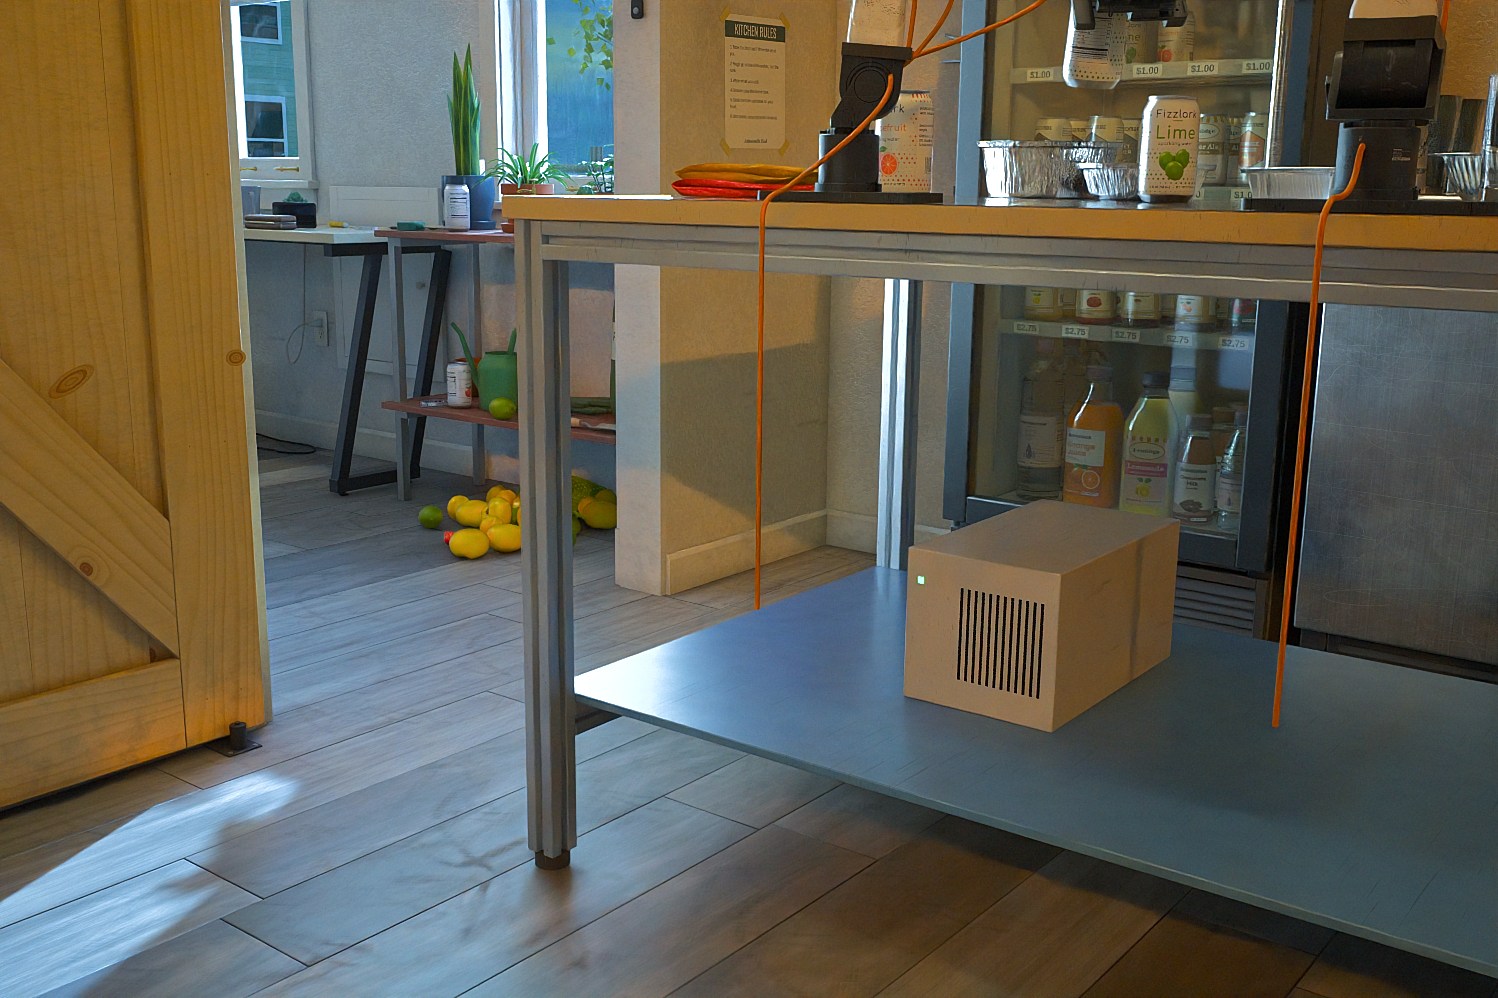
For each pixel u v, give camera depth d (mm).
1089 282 1340
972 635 1836
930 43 3290
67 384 2062
